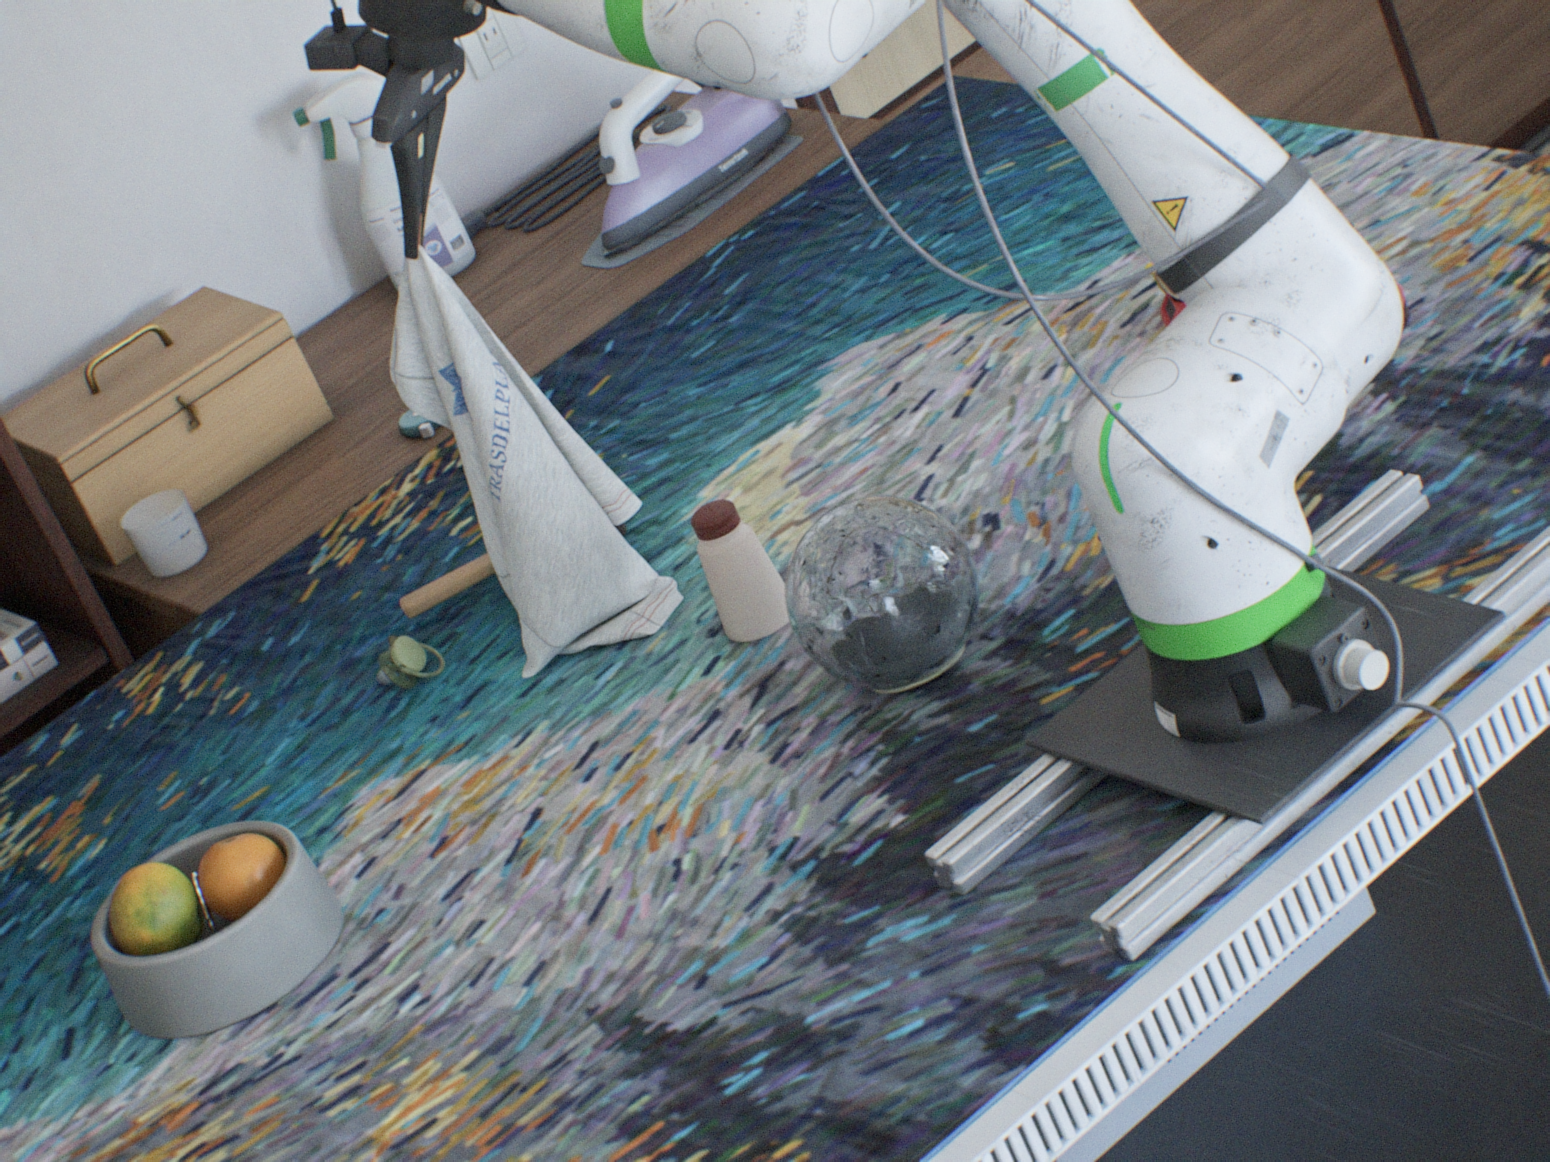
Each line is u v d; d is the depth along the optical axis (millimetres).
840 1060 2741
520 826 3171
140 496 3953
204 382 3965
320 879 3141
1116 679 2946
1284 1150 3456
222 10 4169
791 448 3546
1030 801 2871
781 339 3742
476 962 3026
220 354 3969
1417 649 2827
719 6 2710
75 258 4121
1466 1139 3377
